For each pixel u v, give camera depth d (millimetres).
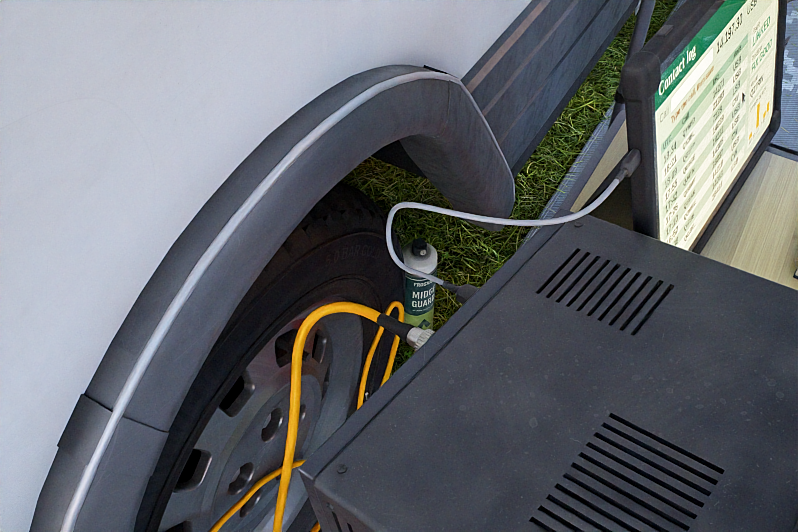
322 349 1003
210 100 452
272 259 732
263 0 458
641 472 385
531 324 466
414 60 683
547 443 403
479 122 820
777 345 429
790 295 455
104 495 458
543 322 466
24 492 441
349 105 552
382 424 426
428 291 1339
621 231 518
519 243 1586
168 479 703
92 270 419
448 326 477
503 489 386
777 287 461
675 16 509
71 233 394
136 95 396
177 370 472
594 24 1156
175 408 484
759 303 454
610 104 1906
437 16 689
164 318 455
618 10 1273
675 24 500
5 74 322
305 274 781
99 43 361
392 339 1126
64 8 336
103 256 422
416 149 804
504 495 384
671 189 556
